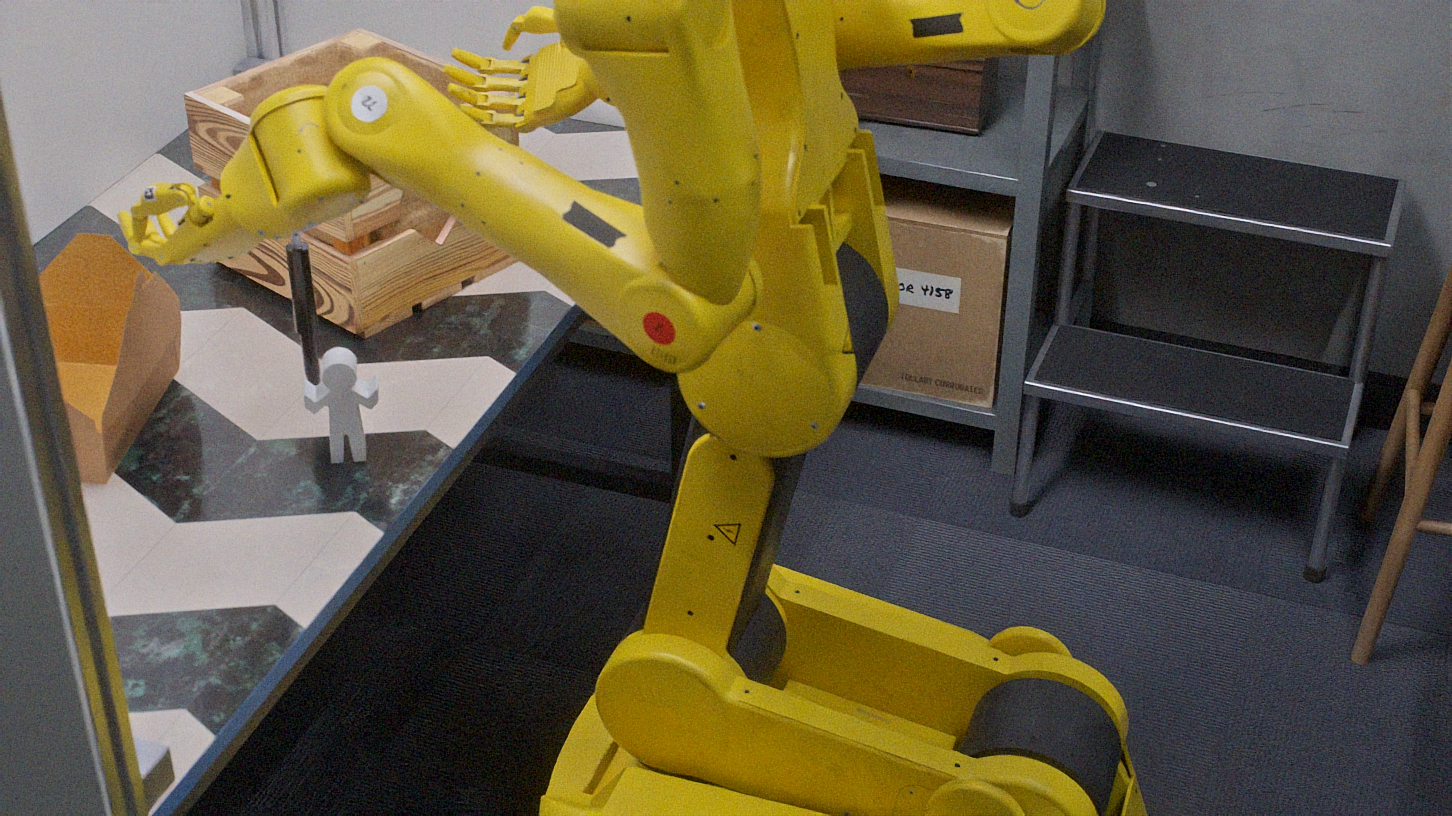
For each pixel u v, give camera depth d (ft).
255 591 5.850
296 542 6.043
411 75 5.450
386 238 6.937
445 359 6.894
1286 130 10.158
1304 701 9.004
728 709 6.631
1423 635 9.385
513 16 8.294
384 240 6.935
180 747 5.310
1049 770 6.442
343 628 9.390
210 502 6.208
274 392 6.719
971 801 6.375
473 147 5.424
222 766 5.477
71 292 6.756
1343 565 9.818
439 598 9.576
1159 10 10.077
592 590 9.632
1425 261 10.246
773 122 5.630
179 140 8.271
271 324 7.078
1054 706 6.680
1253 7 9.900
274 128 5.516
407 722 8.865
